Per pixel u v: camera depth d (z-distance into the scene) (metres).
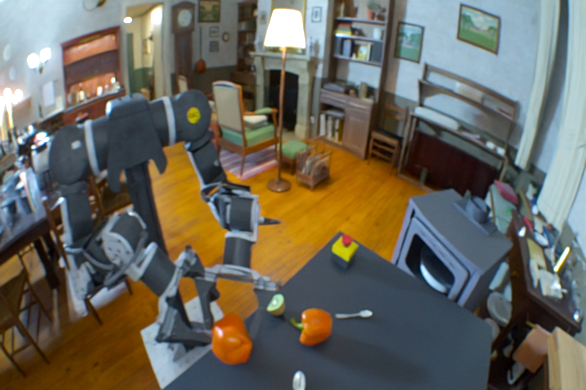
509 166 2.386
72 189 0.303
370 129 3.469
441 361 0.525
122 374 0.952
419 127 3.231
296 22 1.890
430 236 0.895
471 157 2.601
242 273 0.403
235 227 0.440
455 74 2.555
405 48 2.946
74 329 1.016
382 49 3.010
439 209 0.950
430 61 2.770
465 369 0.493
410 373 0.508
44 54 1.642
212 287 0.410
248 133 2.766
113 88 3.104
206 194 0.590
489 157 2.583
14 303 0.538
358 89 3.729
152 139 0.420
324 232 2.197
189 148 0.519
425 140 3.013
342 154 3.764
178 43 3.736
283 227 2.200
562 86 1.233
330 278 0.757
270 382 0.486
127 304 1.323
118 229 0.265
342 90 3.510
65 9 1.721
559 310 0.519
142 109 0.380
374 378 0.504
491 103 2.248
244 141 2.708
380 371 0.518
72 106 2.389
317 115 3.952
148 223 0.497
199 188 2.597
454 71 2.577
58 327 0.958
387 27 2.835
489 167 2.447
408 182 3.215
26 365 0.582
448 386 0.464
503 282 1.389
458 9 2.187
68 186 0.296
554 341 0.263
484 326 0.597
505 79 2.078
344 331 0.609
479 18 2.024
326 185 2.901
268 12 3.880
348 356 0.552
